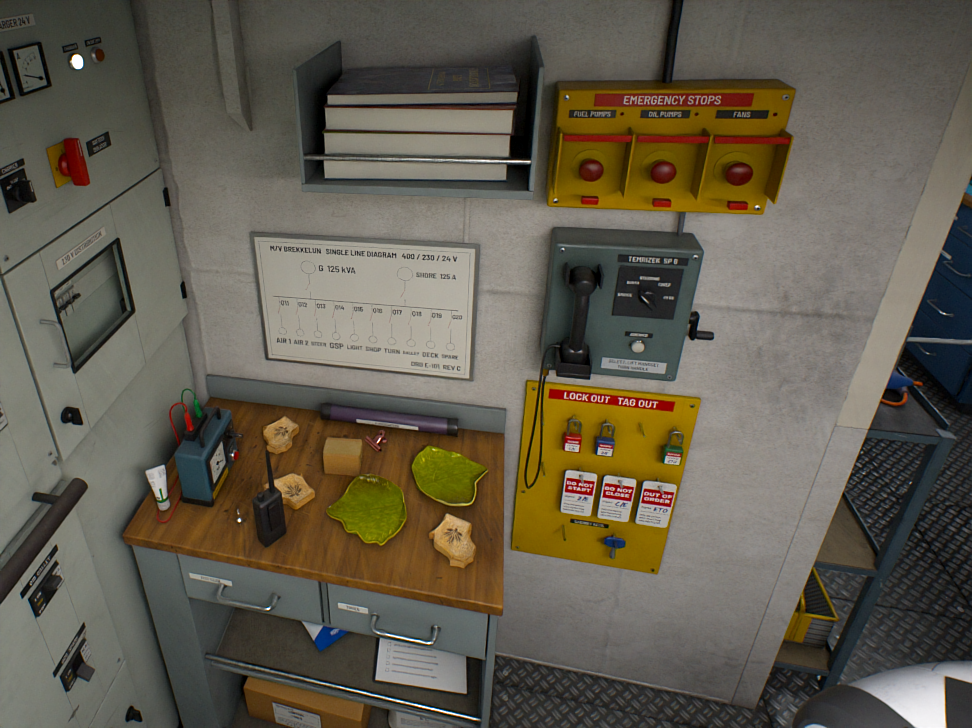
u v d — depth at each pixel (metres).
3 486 1.005
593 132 1.106
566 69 1.147
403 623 1.241
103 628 1.304
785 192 1.146
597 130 1.103
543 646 1.840
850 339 1.232
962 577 2.044
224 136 1.376
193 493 1.370
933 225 1.110
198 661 1.502
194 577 1.345
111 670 1.342
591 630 1.762
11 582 0.936
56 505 1.049
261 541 1.275
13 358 1.011
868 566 1.565
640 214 1.227
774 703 1.750
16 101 0.986
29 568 1.075
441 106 0.972
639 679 1.800
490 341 1.435
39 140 1.040
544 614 1.780
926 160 1.069
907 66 1.019
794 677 1.807
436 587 1.175
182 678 1.555
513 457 1.564
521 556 1.704
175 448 1.612
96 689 1.291
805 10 1.020
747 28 1.050
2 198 0.969
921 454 2.510
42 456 1.091
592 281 1.173
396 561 1.229
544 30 1.128
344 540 1.279
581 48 1.126
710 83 1.065
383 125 1.006
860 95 1.052
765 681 1.683
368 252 1.404
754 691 1.709
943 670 0.470
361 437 1.541
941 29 0.987
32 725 1.105
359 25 1.203
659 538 1.546
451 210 1.321
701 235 1.216
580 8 1.098
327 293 1.478
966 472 2.418
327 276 1.458
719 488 1.455
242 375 1.668
